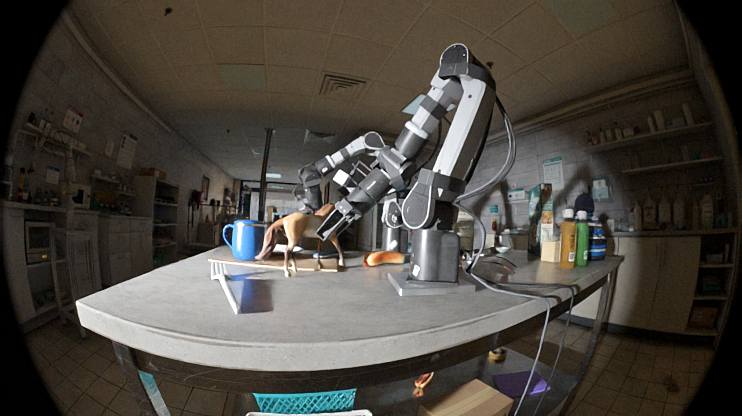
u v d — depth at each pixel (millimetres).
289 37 1609
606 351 867
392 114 3236
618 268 1142
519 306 271
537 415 447
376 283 423
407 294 344
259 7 1175
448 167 364
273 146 4714
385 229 809
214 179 6075
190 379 160
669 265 639
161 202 2480
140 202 2158
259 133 3926
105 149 1381
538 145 2578
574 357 982
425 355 258
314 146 4776
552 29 1087
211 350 147
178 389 643
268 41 1618
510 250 1086
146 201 2200
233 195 7904
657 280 763
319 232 480
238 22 1283
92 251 758
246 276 387
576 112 1910
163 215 2935
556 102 2142
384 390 752
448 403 507
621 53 856
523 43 1393
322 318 241
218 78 2050
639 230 998
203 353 144
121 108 1503
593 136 1659
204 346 145
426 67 2063
